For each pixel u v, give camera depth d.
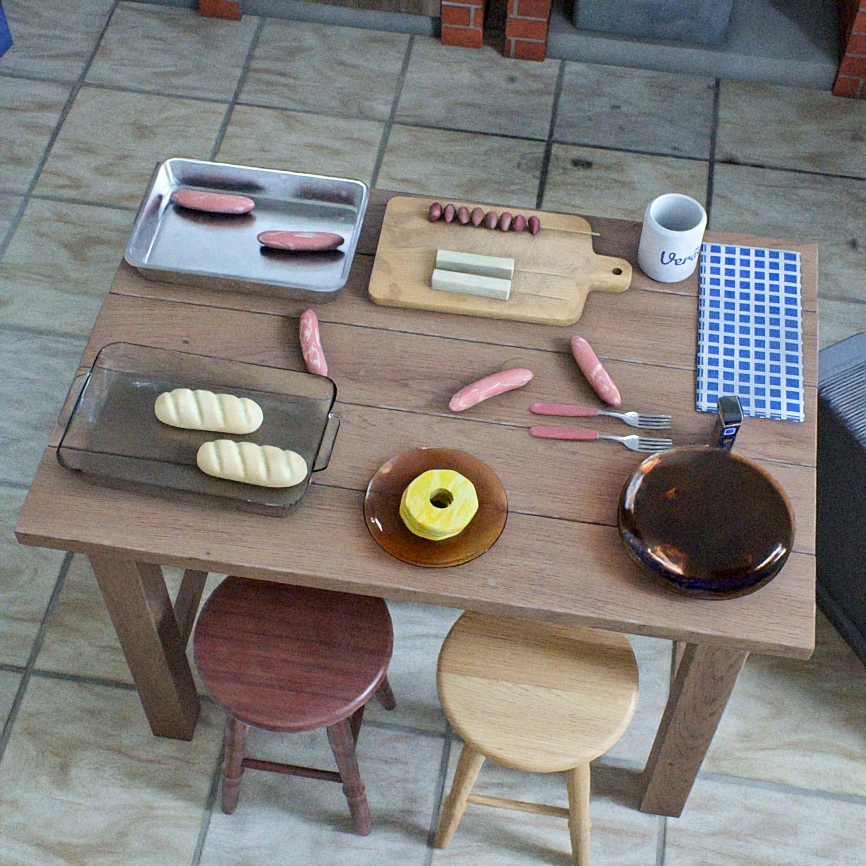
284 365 2.065
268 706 2.085
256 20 3.659
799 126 3.466
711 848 2.443
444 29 3.571
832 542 2.548
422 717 2.572
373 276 2.142
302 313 2.093
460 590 1.858
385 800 2.483
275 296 2.132
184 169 2.241
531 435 1.998
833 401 2.382
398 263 2.157
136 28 3.635
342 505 1.930
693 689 2.069
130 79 3.525
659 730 2.319
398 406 2.026
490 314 2.113
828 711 2.591
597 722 2.079
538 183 3.344
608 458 1.980
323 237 2.166
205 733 2.548
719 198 3.324
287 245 2.168
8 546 2.762
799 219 3.289
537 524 1.918
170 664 2.307
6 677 2.605
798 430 2.013
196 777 2.501
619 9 3.469
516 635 2.159
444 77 3.548
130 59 3.567
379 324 2.111
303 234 2.166
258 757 2.524
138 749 2.529
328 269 2.168
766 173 3.373
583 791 2.209
